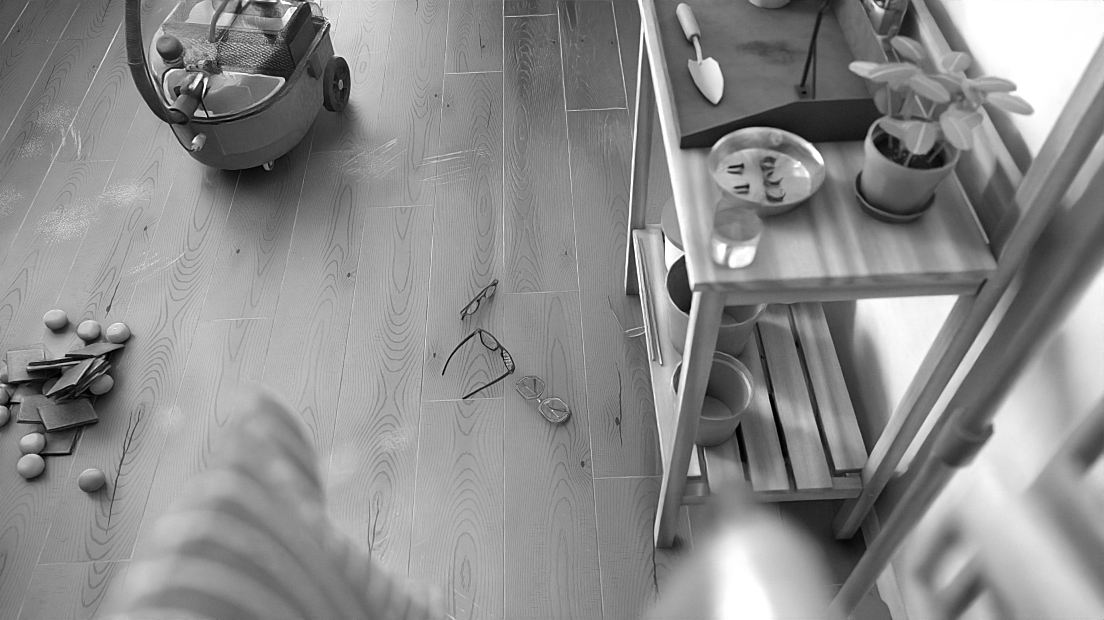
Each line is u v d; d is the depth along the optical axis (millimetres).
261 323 2100
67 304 2156
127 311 2136
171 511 1789
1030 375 1102
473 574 1686
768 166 1137
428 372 1994
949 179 1139
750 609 182
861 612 1385
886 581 1603
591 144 2486
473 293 2142
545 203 2337
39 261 2252
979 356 1231
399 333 2069
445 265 2204
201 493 217
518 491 1796
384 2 2991
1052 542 199
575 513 1761
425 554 1715
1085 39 961
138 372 2017
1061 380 1036
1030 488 617
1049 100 1034
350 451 1868
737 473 223
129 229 2318
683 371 1242
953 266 1043
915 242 1069
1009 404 1156
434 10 2951
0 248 2287
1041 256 1066
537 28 2865
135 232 2311
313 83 2418
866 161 1064
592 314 2089
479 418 1911
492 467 1833
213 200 2381
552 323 2075
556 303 2114
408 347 2041
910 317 1461
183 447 1885
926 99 1250
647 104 1662
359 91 2675
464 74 2715
